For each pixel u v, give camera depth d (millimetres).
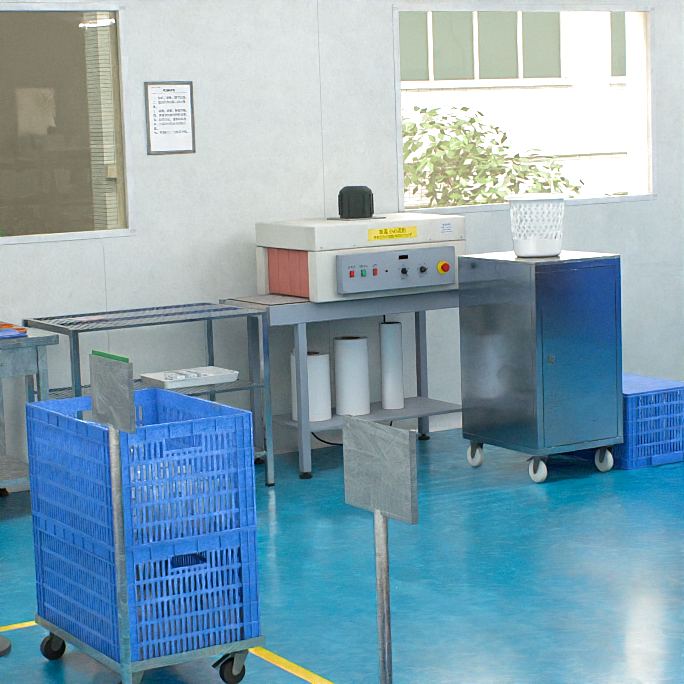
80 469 4887
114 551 4720
